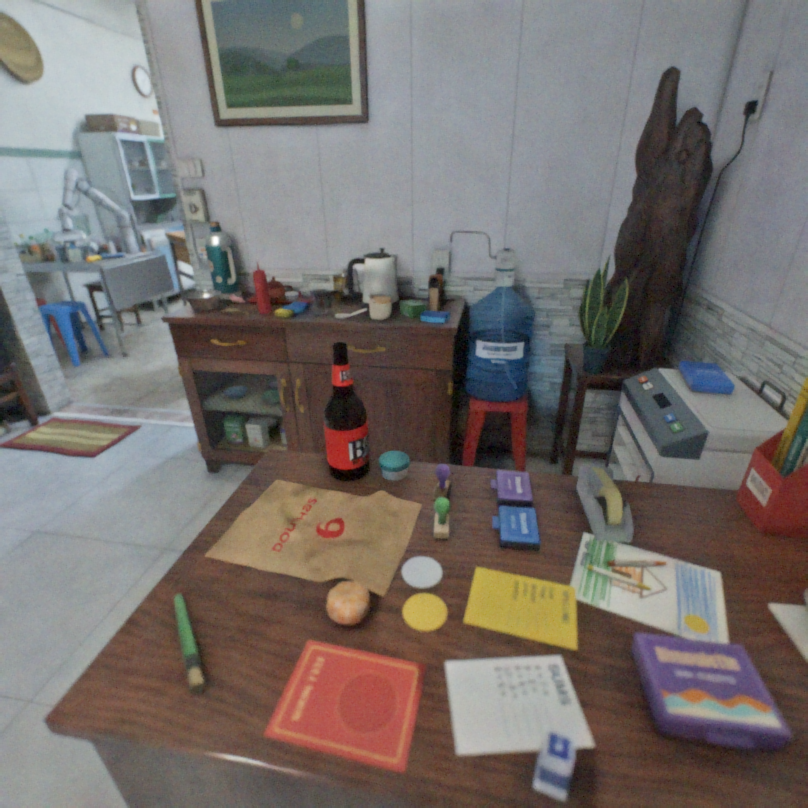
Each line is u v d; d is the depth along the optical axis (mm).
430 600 669
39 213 4129
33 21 3967
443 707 536
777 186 1281
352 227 2060
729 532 788
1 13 3698
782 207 1252
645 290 1680
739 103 1518
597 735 507
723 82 1614
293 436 2072
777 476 749
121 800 1084
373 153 1913
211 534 803
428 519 829
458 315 1848
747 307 1389
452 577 709
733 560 731
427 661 587
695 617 637
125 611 1560
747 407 1049
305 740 505
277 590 692
